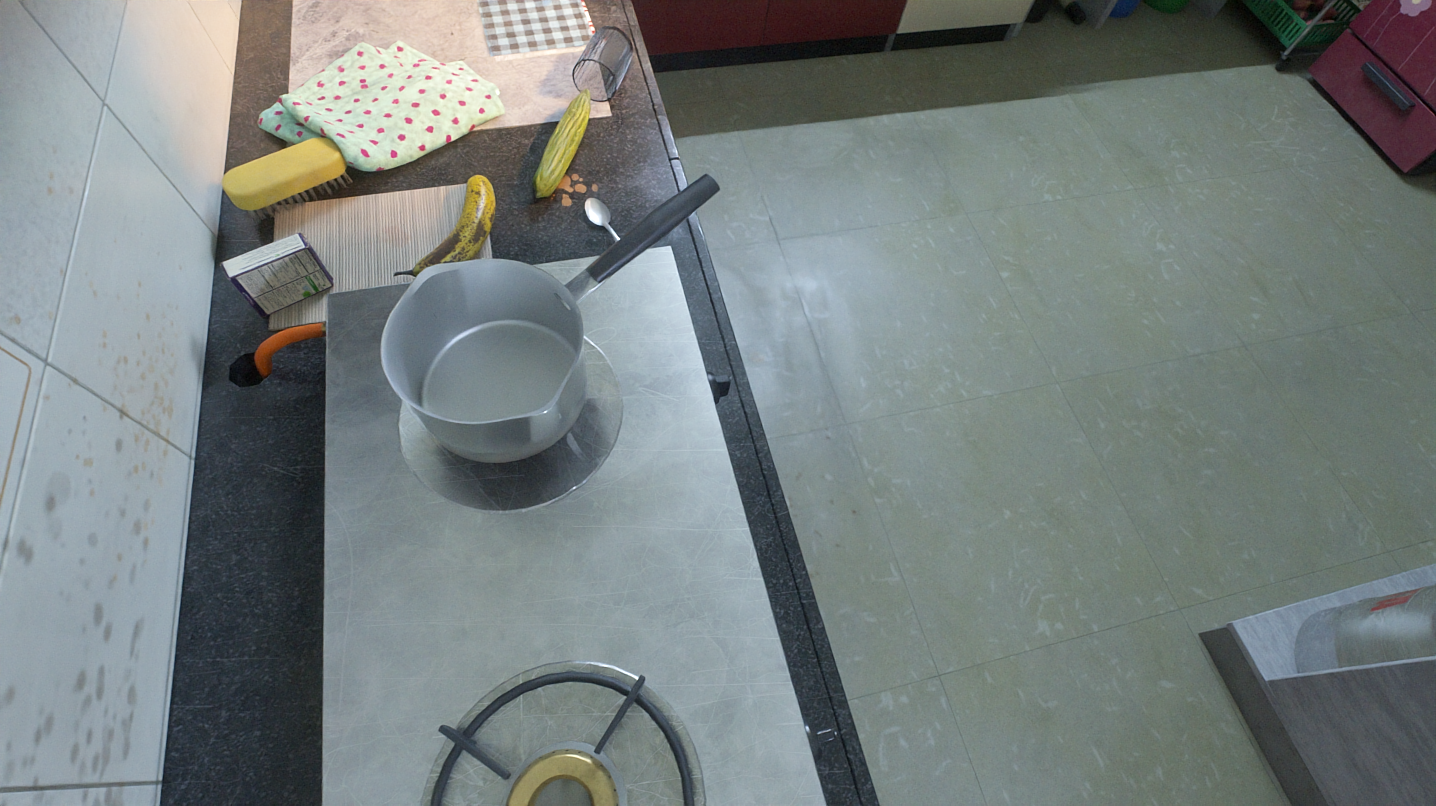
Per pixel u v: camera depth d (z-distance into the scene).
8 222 0.524
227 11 0.994
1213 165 2.319
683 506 0.644
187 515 0.681
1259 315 2.022
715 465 0.666
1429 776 1.147
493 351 0.658
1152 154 2.321
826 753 0.631
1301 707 1.347
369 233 0.863
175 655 0.626
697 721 0.559
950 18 2.383
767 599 0.609
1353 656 1.313
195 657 0.627
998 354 1.881
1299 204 2.262
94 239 0.618
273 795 0.582
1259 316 2.020
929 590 1.558
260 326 0.793
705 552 0.625
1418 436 1.864
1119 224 2.152
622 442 0.669
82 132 0.628
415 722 0.542
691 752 0.546
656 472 0.658
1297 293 2.075
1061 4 2.668
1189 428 1.817
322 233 0.857
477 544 0.612
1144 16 2.702
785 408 1.749
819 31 2.302
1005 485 1.697
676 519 0.637
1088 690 1.483
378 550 0.603
